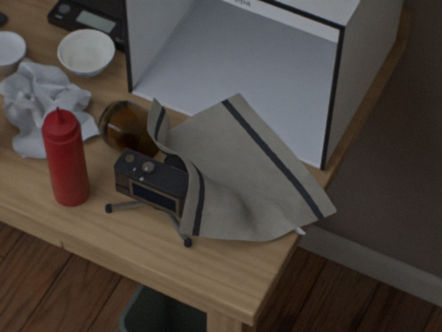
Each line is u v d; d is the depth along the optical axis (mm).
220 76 1880
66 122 1603
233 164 1770
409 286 2512
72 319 2480
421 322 2491
